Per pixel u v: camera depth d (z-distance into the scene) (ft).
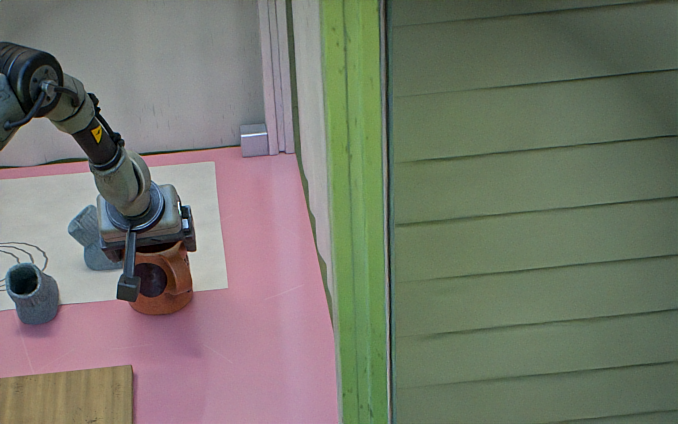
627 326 8.348
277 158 6.870
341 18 3.204
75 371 5.458
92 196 6.666
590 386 8.596
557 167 7.662
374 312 3.696
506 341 8.337
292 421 5.188
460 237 7.876
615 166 7.689
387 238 3.683
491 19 7.124
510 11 7.098
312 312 5.764
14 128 4.528
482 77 7.300
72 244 6.308
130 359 5.572
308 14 5.459
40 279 5.674
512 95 7.384
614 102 7.458
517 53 7.241
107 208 5.433
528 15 7.129
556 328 8.313
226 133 6.973
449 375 8.447
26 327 5.801
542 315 8.239
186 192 6.644
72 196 6.677
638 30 7.227
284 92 6.704
